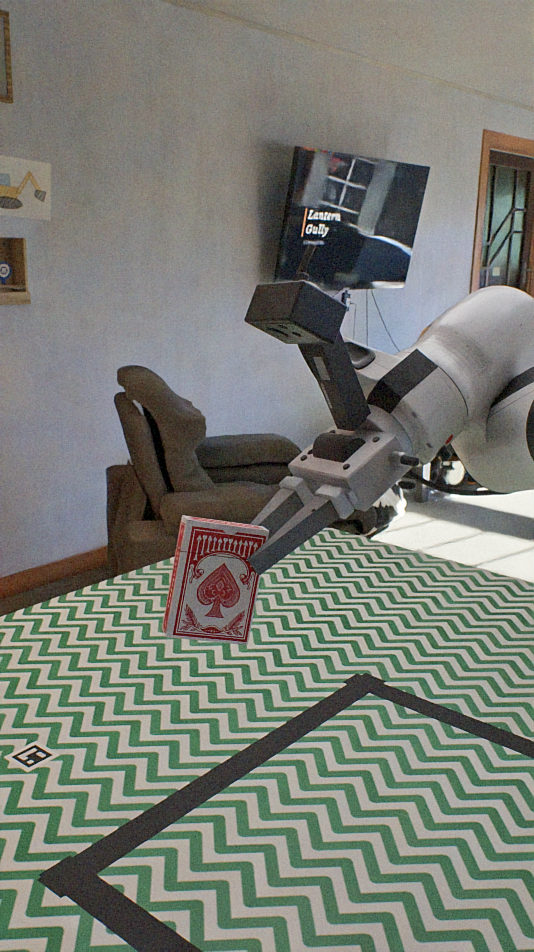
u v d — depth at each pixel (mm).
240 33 4031
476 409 747
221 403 4380
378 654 1258
